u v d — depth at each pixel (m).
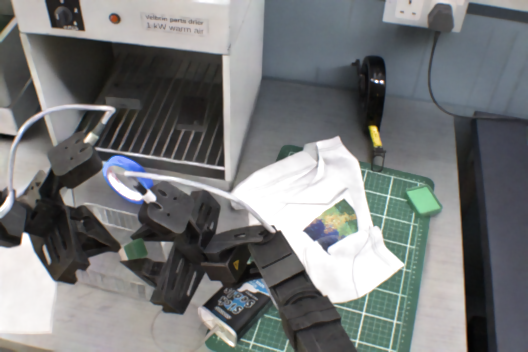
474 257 1.600
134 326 0.863
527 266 0.950
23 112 1.116
